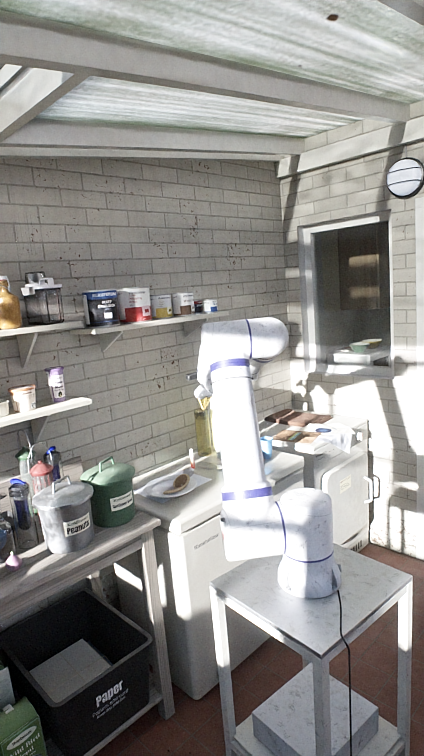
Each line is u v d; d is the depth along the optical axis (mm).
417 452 2711
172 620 1937
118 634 1958
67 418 2091
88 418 2166
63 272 2026
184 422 2586
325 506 1393
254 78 1547
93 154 2033
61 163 1981
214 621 1559
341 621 1295
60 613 2058
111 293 1997
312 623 1305
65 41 1085
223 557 1978
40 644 1993
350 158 2637
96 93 1557
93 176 2090
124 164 2198
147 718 1908
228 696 1603
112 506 1700
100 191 2121
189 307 2333
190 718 1892
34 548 1615
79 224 2061
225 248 2710
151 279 2358
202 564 1892
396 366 2703
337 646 1238
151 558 1774
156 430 2452
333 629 1275
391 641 2204
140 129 2009
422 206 2434
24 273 1908
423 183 2399
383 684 1969
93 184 2094
